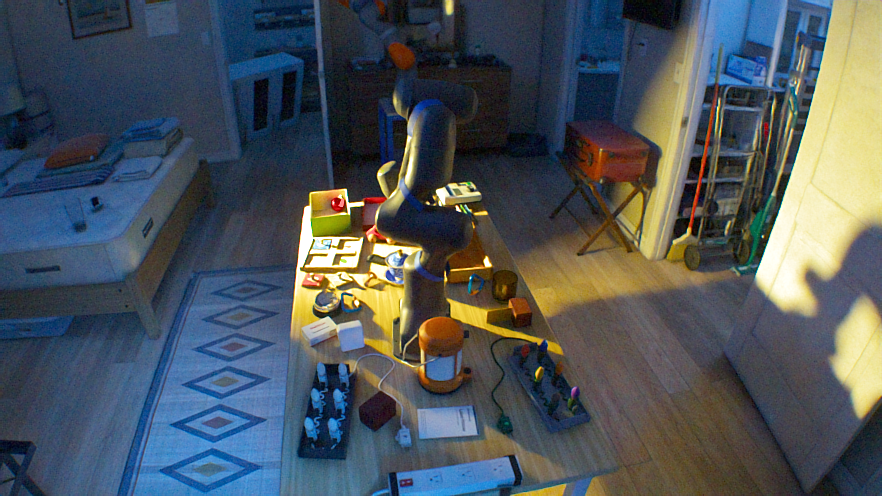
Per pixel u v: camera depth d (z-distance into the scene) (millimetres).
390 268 1565
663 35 2611
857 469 1460
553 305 2677
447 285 1592
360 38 4164
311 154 4619
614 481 1728
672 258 3035
